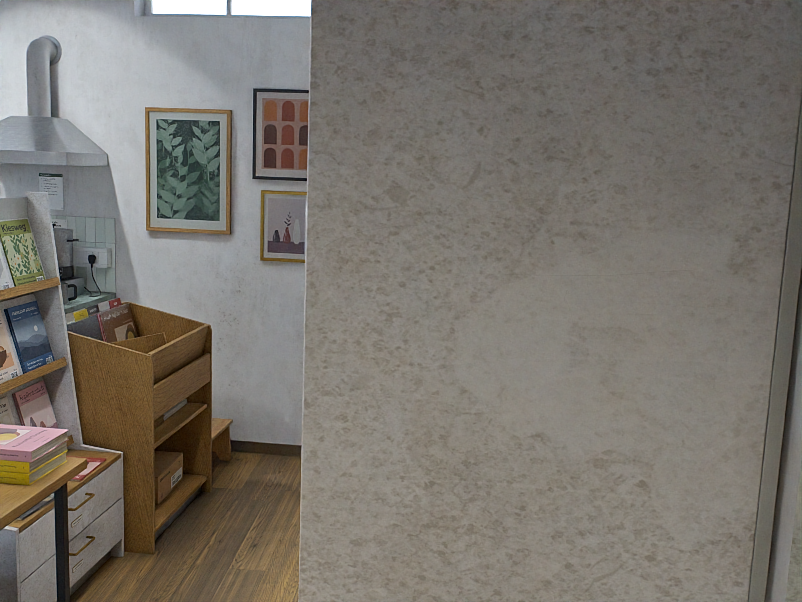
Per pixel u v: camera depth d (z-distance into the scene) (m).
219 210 4.793
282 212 4.750
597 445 0.522
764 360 0.502
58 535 2.657
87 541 3.313
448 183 0.510
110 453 3.558
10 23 4.805
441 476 0.537
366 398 0.536
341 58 0.507
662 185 0.495
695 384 0.509
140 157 4.827
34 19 4.785
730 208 0.492
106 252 4.861
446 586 0.548
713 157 0.489
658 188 0.495
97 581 3.425
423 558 0.547
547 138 0.499
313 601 0.561
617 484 0.524
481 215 0.510
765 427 0.508
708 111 0.486
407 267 0.520
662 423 0.515
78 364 3.587
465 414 0.530
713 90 0.484
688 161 0.491
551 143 0.499
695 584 0.528
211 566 3.588
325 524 0.552
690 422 0.513
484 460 0.532
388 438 0.538
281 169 4.715
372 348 0.531
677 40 0.482
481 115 0.502
